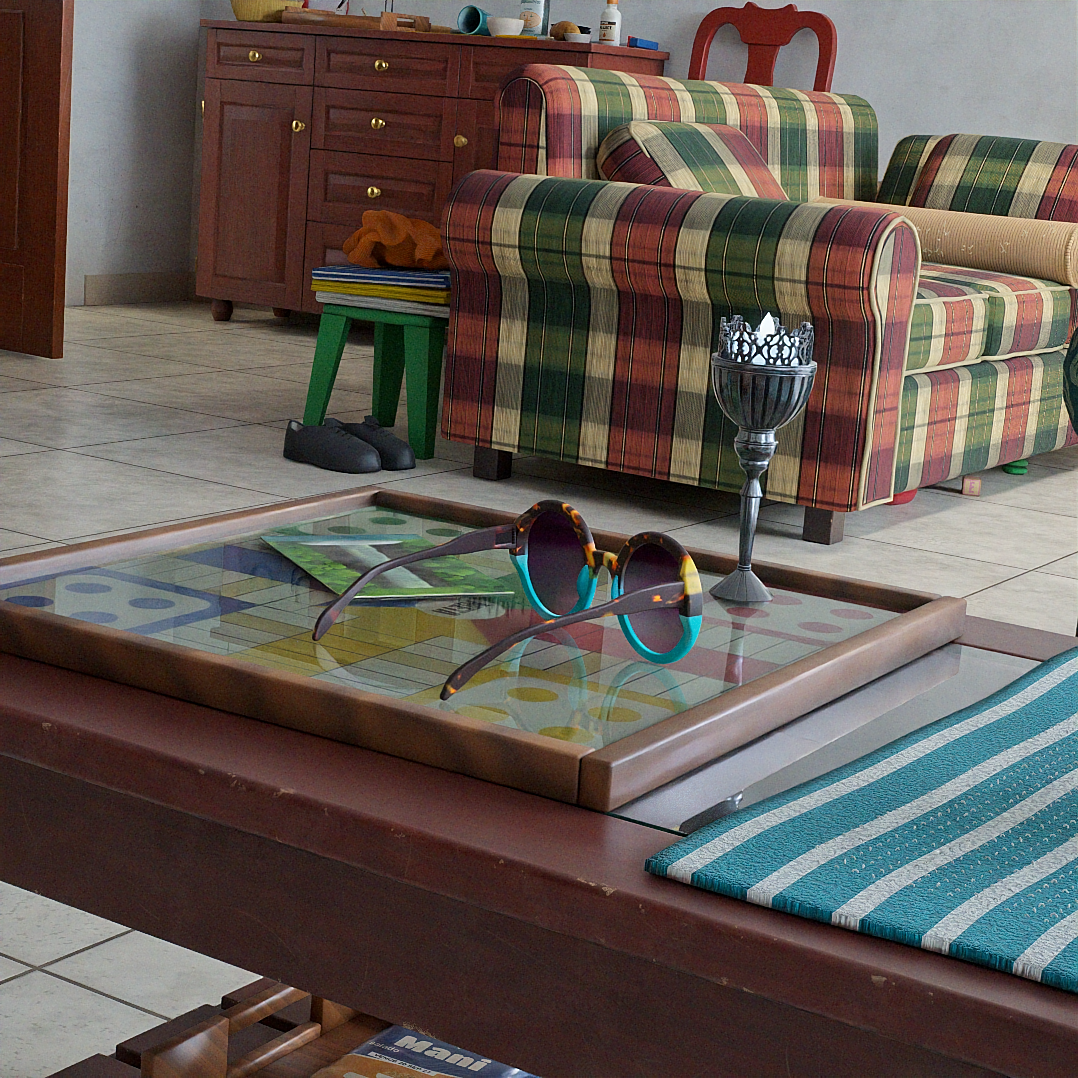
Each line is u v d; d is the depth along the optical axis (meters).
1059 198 4.527
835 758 1.275
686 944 0.780
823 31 5.486
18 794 1.008
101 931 1.832
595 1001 0.842
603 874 0.812
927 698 1.221
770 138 4.685
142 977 1.746
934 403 3.897
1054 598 3.434
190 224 6.791
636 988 0.831
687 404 3.784
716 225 3.671
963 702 1.209
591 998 0.843
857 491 3.637
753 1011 0.804
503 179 3.945
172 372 5.189
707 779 1.217
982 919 0.779
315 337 6.103
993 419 4.158
